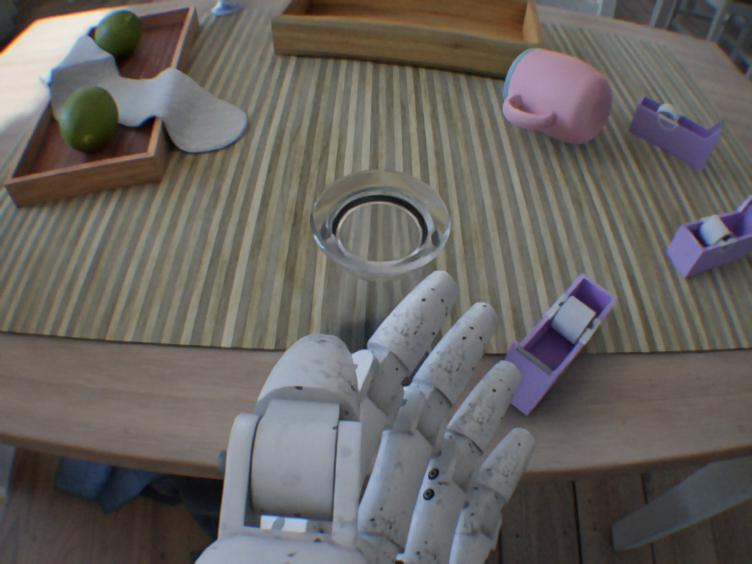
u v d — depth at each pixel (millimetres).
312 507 52
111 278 370
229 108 498
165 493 531
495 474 153
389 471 124
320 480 51
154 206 417
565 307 319
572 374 340
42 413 302
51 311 349
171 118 452
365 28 528
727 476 592
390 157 462
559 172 462
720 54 699
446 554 126
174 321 350
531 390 298
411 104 515
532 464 301
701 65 657
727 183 476
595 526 959
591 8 859
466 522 144
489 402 153
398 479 123
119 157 411
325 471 51
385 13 629
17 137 487
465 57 538
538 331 318
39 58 604
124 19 516
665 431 313
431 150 471
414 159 462
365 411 119
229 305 360
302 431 55
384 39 536
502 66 539
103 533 511
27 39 649
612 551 922
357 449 53
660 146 499
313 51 560
